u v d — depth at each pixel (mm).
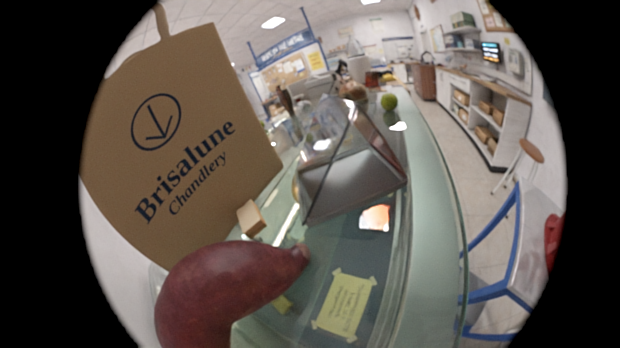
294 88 755
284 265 91
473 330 231
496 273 384
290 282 89
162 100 73
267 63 3682
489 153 931
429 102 2556
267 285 74
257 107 8192
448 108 1826
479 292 140
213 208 151
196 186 130
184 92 93
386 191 136
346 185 168
